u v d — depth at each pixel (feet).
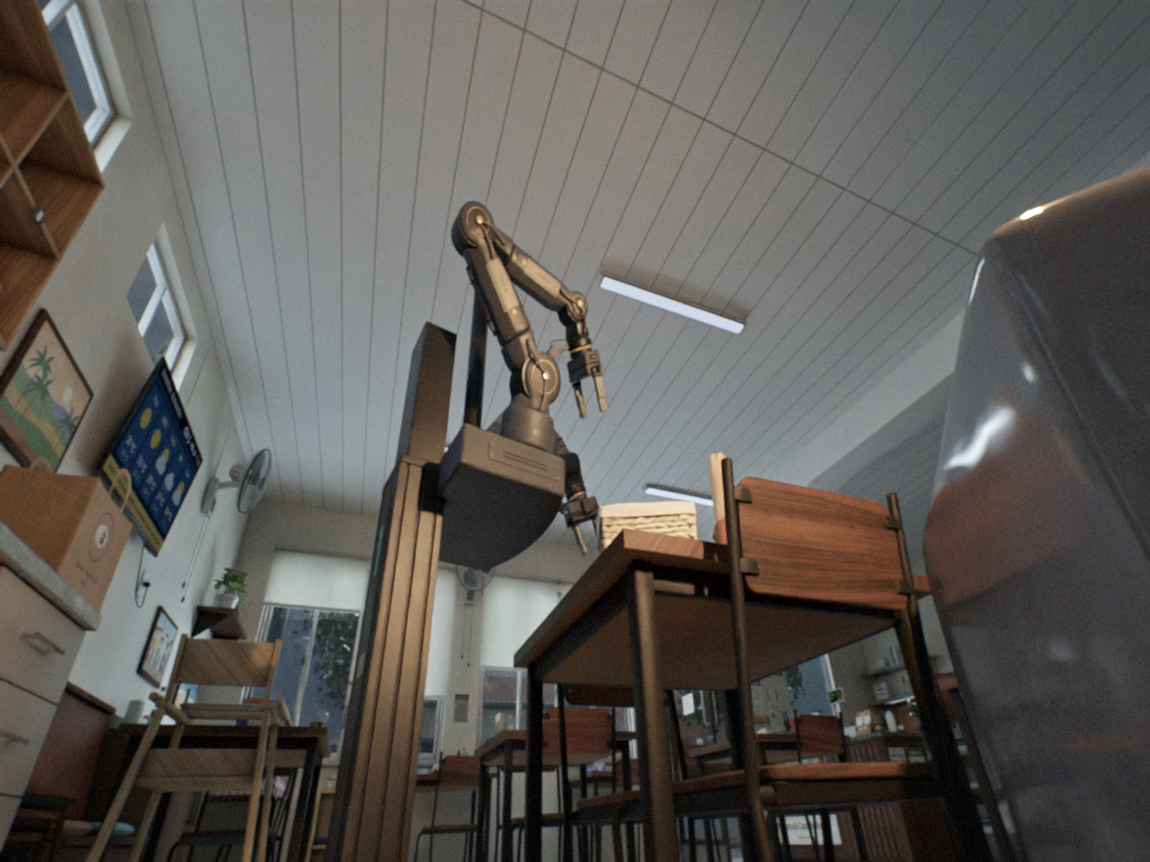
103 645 9.221
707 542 3.138
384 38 7.692
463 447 3.471
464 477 3.555
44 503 4.742
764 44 7.958
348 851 2.686
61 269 6.776
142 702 10.060
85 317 7.401
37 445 6.717
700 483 18.191
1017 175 9.786
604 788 18.141
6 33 4.748
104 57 7.212
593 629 3.568
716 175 9.536
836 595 3.044
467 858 15.763
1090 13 7.822
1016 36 8.012
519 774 17.291
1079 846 1.576
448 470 3.611
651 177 9.514
